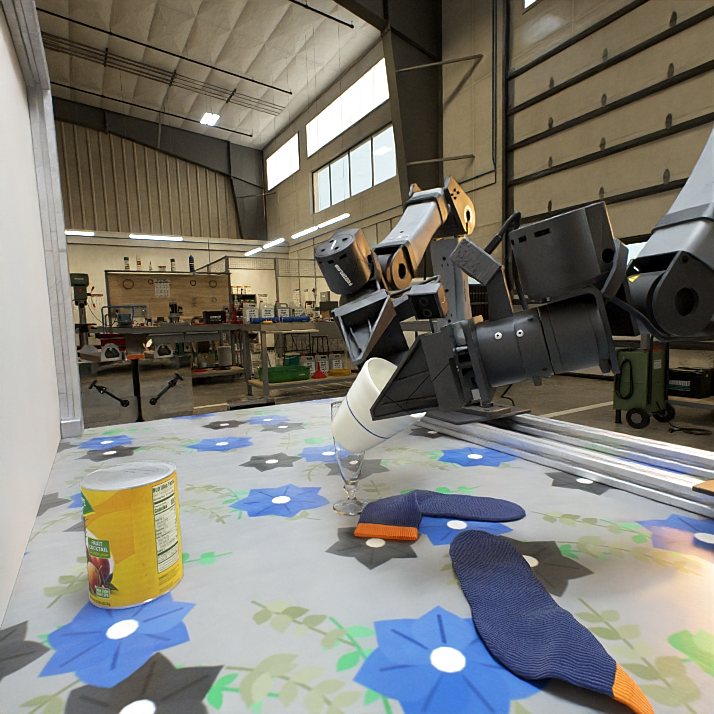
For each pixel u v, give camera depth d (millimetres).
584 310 383
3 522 410
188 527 540
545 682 300
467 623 358
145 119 14431
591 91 6203
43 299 886
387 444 857
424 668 314
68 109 13540
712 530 495
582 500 580
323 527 527
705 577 411
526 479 657
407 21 8270
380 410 439
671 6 5369
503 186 7463
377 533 500
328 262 611
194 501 617
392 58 8056
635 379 3774
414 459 763
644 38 5623
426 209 788
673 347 5569
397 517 532
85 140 13919
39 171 971
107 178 14259
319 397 5705
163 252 13229
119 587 390
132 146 14541
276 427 1022
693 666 311
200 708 289
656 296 391
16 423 506
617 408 3918
